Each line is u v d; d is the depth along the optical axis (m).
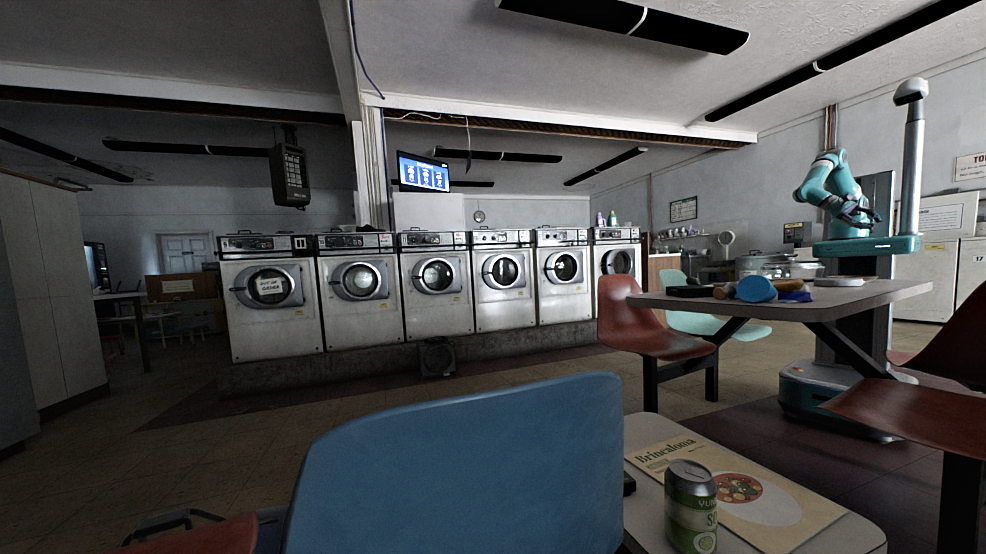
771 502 0.541
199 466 1.535
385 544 0.237
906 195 1.406
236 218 6.999
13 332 1.728
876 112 4.143
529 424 0.233
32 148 4.413
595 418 0.270
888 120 4.054
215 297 5.534
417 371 2.801
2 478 1.532
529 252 3.233
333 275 2.656
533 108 4.100
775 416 1.680
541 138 5.104
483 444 0.226
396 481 0.220
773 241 5.340
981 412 0.809
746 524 0.500
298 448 1.644
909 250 1.292
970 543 0.750
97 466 1.588
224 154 4.911
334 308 2.707
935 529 0.966
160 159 5.255
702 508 0.436
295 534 0.230
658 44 3.021
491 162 6.123
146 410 2.277
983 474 0.751
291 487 1.339
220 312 5.466
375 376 2.714
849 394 0.922
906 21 2.794
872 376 1.061
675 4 2.554
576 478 0.285
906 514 1.025
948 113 3.632
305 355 2.659
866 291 1.063
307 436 1.764
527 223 9.191
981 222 3.369
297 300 2.580
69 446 1.812
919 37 3.147
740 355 2.713
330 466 0.207
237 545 0.510
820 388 1.504
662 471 0.635
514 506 0.259
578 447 0.272
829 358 1.706
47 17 2.430
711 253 6.334
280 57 3.017
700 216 6.502
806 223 4.521
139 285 6.417
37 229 2.239
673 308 1.134
